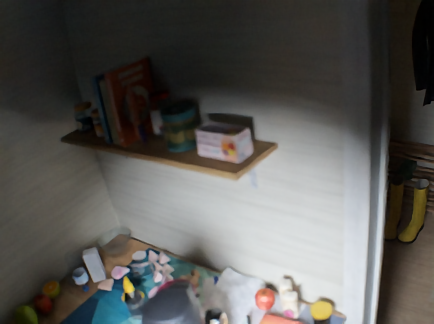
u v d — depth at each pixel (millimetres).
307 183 1205
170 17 1140
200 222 1552
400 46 2763
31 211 1463
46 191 1509
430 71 2676
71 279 1627
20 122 1338
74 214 1655
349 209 1158
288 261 1415
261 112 1159
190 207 1537
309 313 1400
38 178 1464
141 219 1758
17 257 1435
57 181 1547
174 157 1160
